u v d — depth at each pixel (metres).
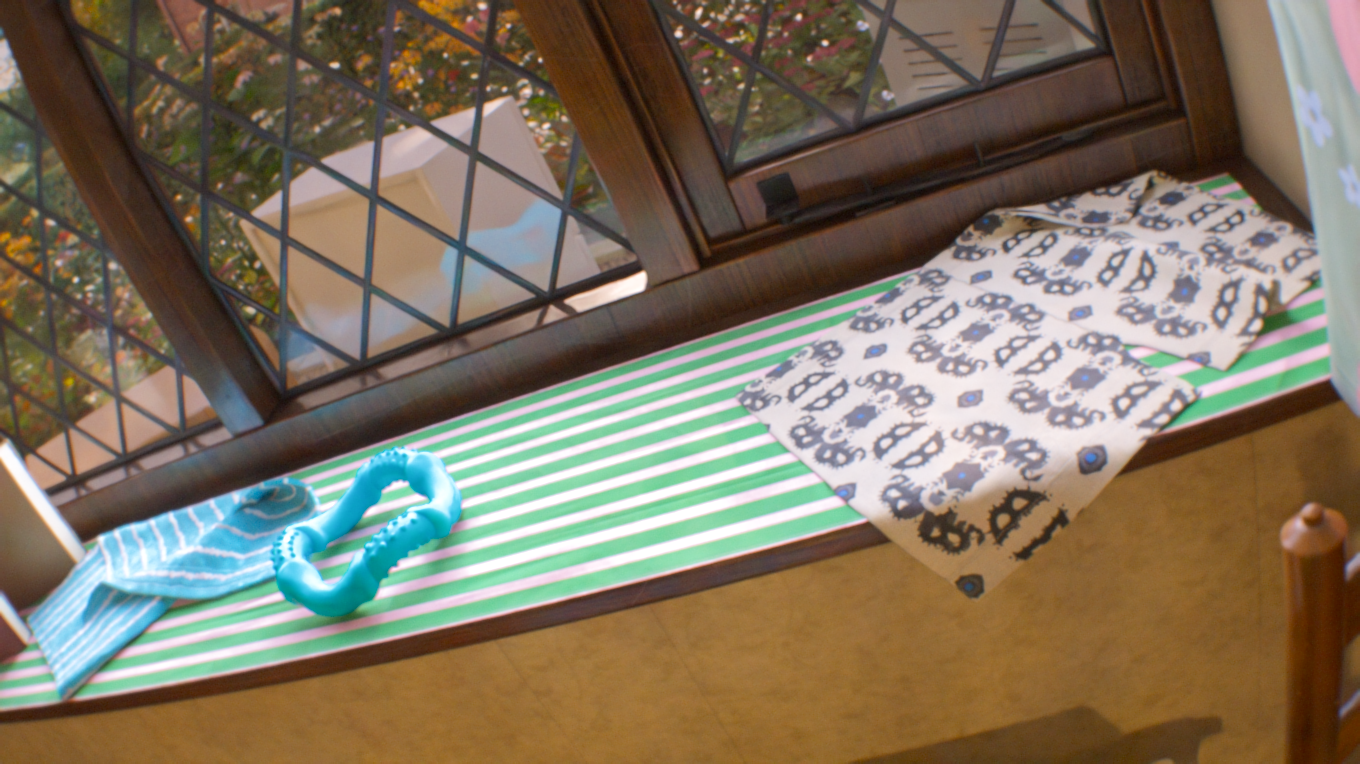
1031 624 0.684
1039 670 0.708
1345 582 0.405
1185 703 0.723
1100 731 0.744
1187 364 0.566
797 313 0.808
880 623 0.692
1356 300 0.406
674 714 0.760
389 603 0.703
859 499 0.592
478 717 0.783
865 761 0.776
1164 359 0.579
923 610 0.683
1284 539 0.413
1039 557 0.650
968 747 0.760
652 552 0.634
